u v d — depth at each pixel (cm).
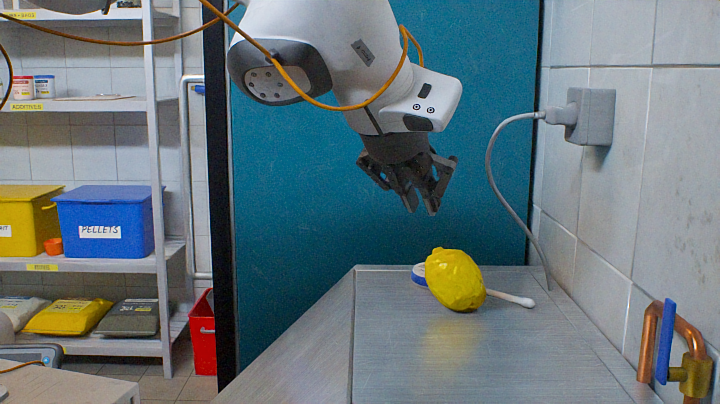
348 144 116.1
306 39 60.6
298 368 84.6
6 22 269.3
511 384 67.4
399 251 120.2
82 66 276.3
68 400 94.3
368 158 79.3
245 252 120.5
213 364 262.9
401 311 87.9
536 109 118.0
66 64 276.1
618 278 79.0
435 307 89.5
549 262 108.9
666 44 66.4
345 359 72.6
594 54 87.8
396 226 119.2
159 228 247.7
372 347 76.4
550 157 108.9
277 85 63.6
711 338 57.1
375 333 80.5
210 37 112.5
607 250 82.8
